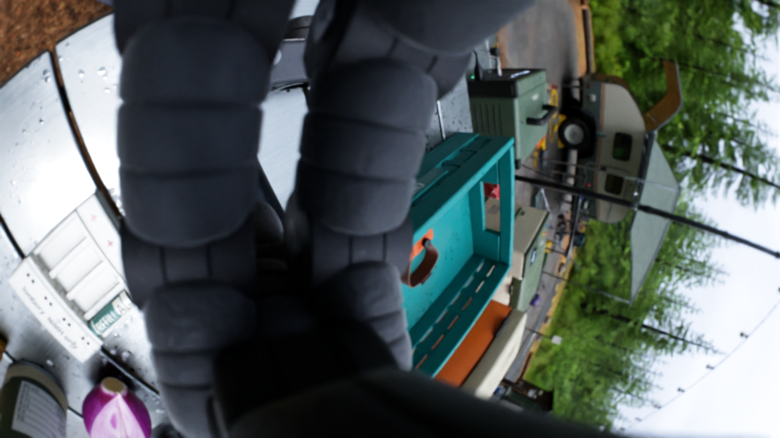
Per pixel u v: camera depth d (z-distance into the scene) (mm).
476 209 492
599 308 14663
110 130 113
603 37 6153
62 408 67
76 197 101
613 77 3860
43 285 72
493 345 955
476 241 543
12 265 54
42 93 57
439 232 443
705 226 719
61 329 82
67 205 96
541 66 2810
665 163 2363
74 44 65
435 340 433
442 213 267
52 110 69
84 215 98
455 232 484
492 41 918
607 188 5069
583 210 3079
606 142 3691
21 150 53
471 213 507
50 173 79
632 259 3490
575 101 4857
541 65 2805
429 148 387
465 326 437
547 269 6826
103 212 110
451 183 297
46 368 71
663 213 882
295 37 163
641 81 7450
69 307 90
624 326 12541
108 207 120
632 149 3384
